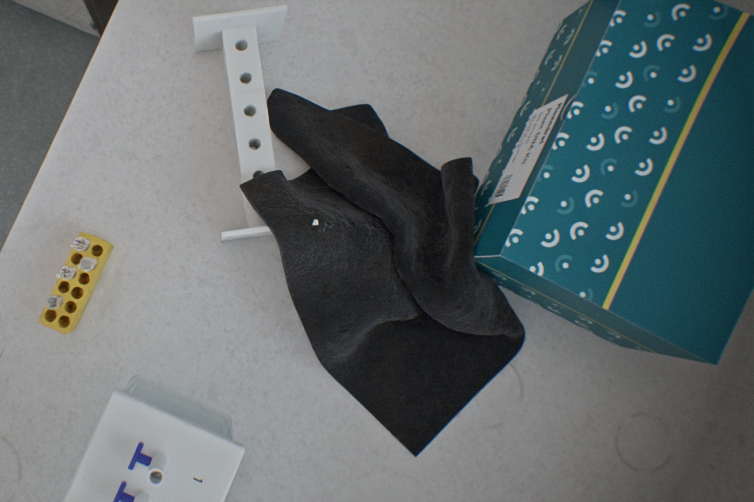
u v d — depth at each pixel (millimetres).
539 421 602
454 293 544
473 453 599
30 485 597
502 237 508
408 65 632
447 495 596
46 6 1392
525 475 597
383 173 605
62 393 604
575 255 496
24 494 596
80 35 1561
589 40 537
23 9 1566
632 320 491
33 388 605
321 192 599
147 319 610
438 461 598
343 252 553
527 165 532
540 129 544
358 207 585
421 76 631
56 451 600
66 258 615
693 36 511
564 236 497
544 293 547
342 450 599
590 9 570
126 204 620
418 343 604
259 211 543
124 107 628
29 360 607
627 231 497
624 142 503
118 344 608
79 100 629
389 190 593
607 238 497
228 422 602
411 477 597
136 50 633
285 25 635
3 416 602
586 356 607
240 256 615
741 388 604
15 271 614
